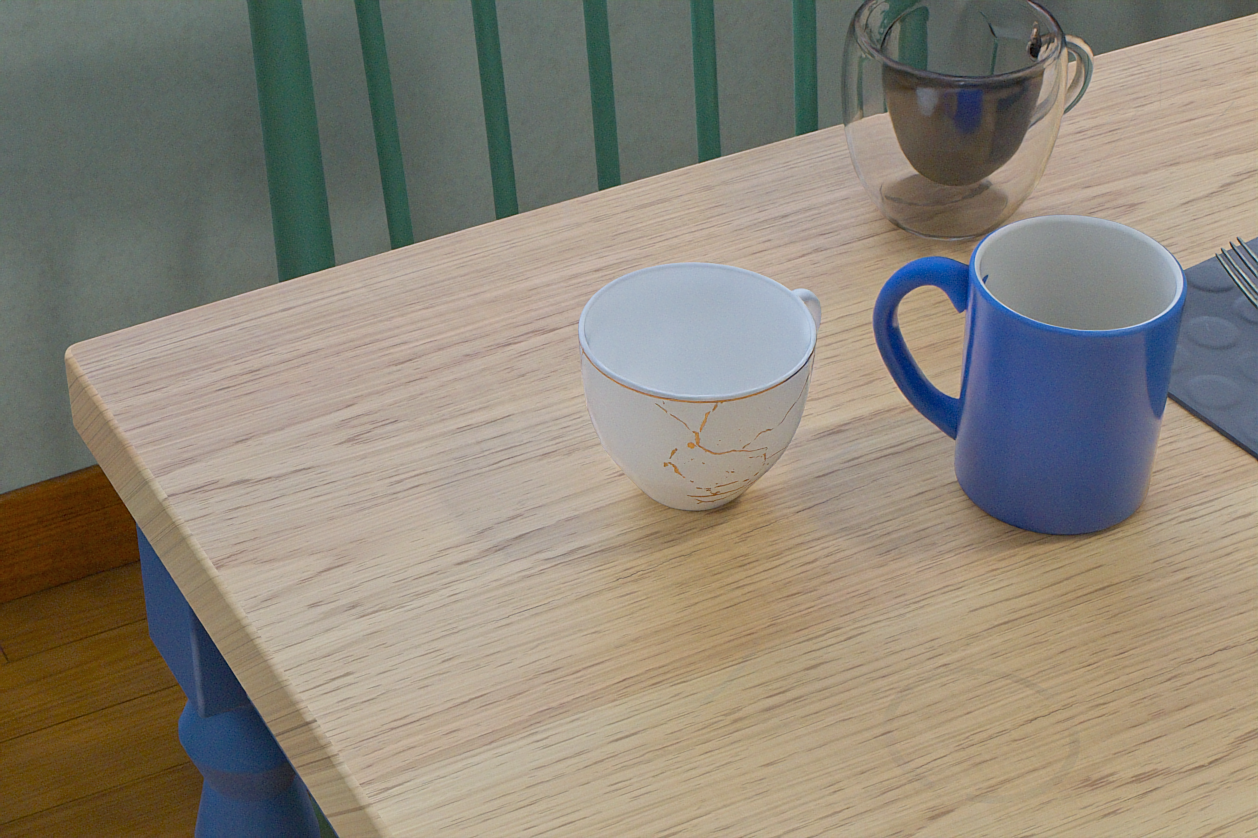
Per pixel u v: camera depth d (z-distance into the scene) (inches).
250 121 80.80
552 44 82.82
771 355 42.03
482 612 40.93
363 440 44.13
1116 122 49.04
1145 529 40.93
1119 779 37.29
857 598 40.41
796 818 37.36
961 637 39.61
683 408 39.70
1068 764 37.59
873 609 40.20
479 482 43.11
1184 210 46.87
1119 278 40.58
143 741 83.30
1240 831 36.38
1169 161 48.00
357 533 42.49
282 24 57.31
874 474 42.40
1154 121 48.98
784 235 47.23
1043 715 38.31
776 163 48.87
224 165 81.46
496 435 43.91
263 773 50.31
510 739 38.97
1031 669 39.00
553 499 42.65
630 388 39.92
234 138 80.98
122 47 77.71
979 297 39.27
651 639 40.18
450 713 39.46
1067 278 41.03
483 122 83.77
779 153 49.10
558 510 42.45
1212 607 39.57
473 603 41.10
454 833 37.78
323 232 60.26
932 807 37.26
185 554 43.17
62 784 82.31
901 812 37.25
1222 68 50.15
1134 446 39.86
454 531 42.32
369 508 42.89
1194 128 48.73
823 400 43.83
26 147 78.68
